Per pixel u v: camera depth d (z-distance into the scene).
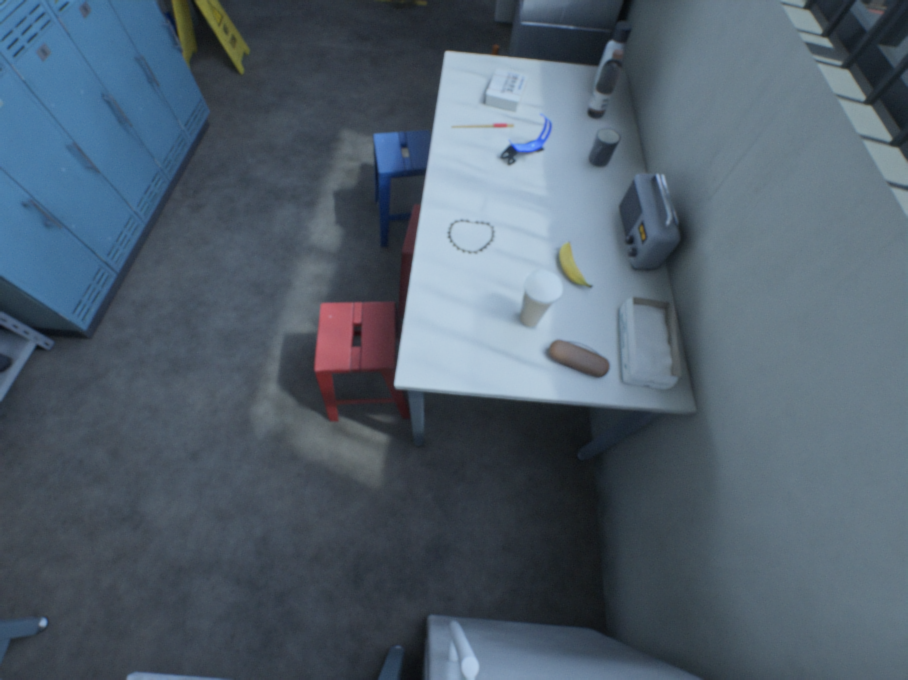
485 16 3.329
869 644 0.598
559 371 1.075
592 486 1.660
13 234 1.445
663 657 1.096
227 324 1.914
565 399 1.040
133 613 1.390
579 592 1.485
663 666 0.911
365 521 1.557
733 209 0.983
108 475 1.586
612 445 1.538
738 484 0.884
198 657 1.345
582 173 1.433
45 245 1.560
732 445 0.912
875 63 0.756
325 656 1.362
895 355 0.602
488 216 1.315
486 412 1.782
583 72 1.723
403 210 2.300
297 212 2.254
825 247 0.731
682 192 1.215
